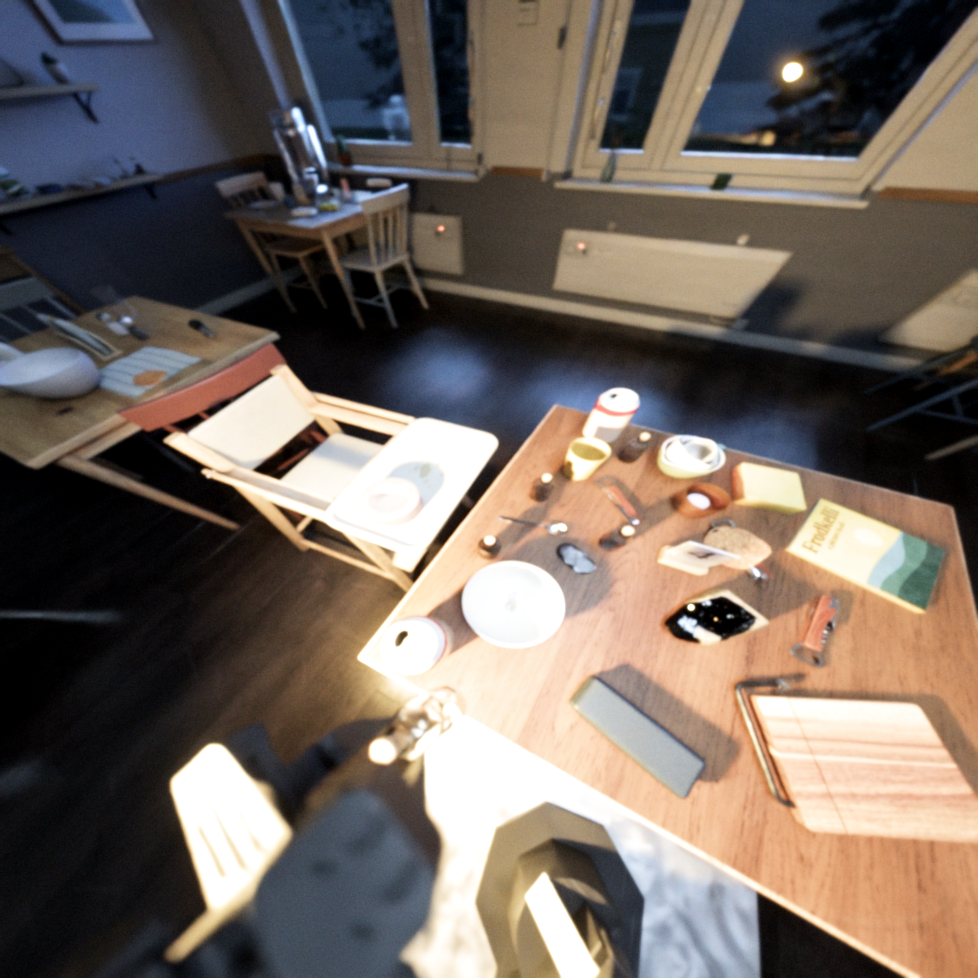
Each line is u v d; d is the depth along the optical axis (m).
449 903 0.428
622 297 2.151
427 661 0.370
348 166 2.258
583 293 2.237
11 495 1.588
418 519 0.648
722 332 2.144
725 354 2.097
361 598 1.230
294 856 0.098
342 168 2.235
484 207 2.099
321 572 1.298
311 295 2.823
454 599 0.542
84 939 0.768
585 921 0.356
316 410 0.877
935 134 1.239
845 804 0.370
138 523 1.466
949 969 0.314
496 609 0.522
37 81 1.579
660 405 1.825
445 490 0.689
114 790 0.925
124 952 0.101
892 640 0.485
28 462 0.769
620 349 2.171
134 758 0.967
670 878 0.435
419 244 2.419
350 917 0.092
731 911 0.417
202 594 1.260
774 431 1.677
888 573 0.533
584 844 0.450
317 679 1.075
